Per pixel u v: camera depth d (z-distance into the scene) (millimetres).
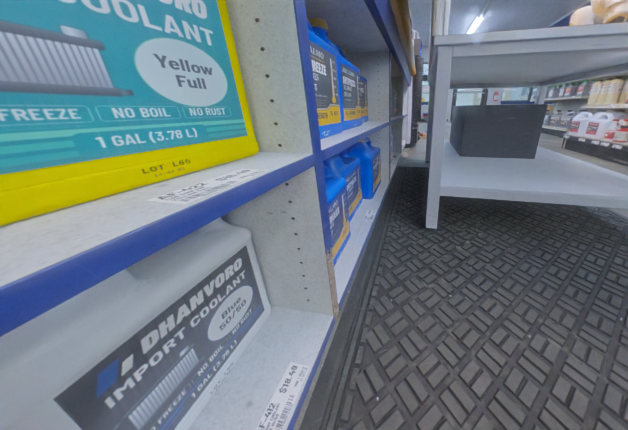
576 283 472
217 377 228
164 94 138
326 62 332
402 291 456
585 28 434
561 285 470
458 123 1075
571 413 274
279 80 207
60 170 100
